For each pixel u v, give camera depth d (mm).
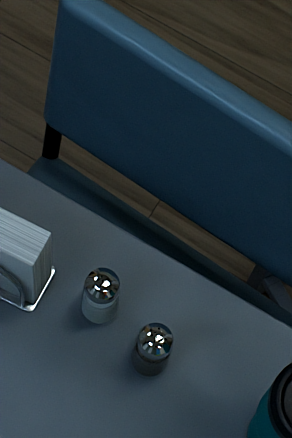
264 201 1211
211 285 1154
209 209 1288
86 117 1294
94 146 1332
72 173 1474
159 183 1309
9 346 1115
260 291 1892
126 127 1260
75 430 1092
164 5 2116
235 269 1947
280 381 946
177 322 1138
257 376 1125
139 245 1163
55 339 1121
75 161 1993
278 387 944
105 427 1095
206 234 1965
